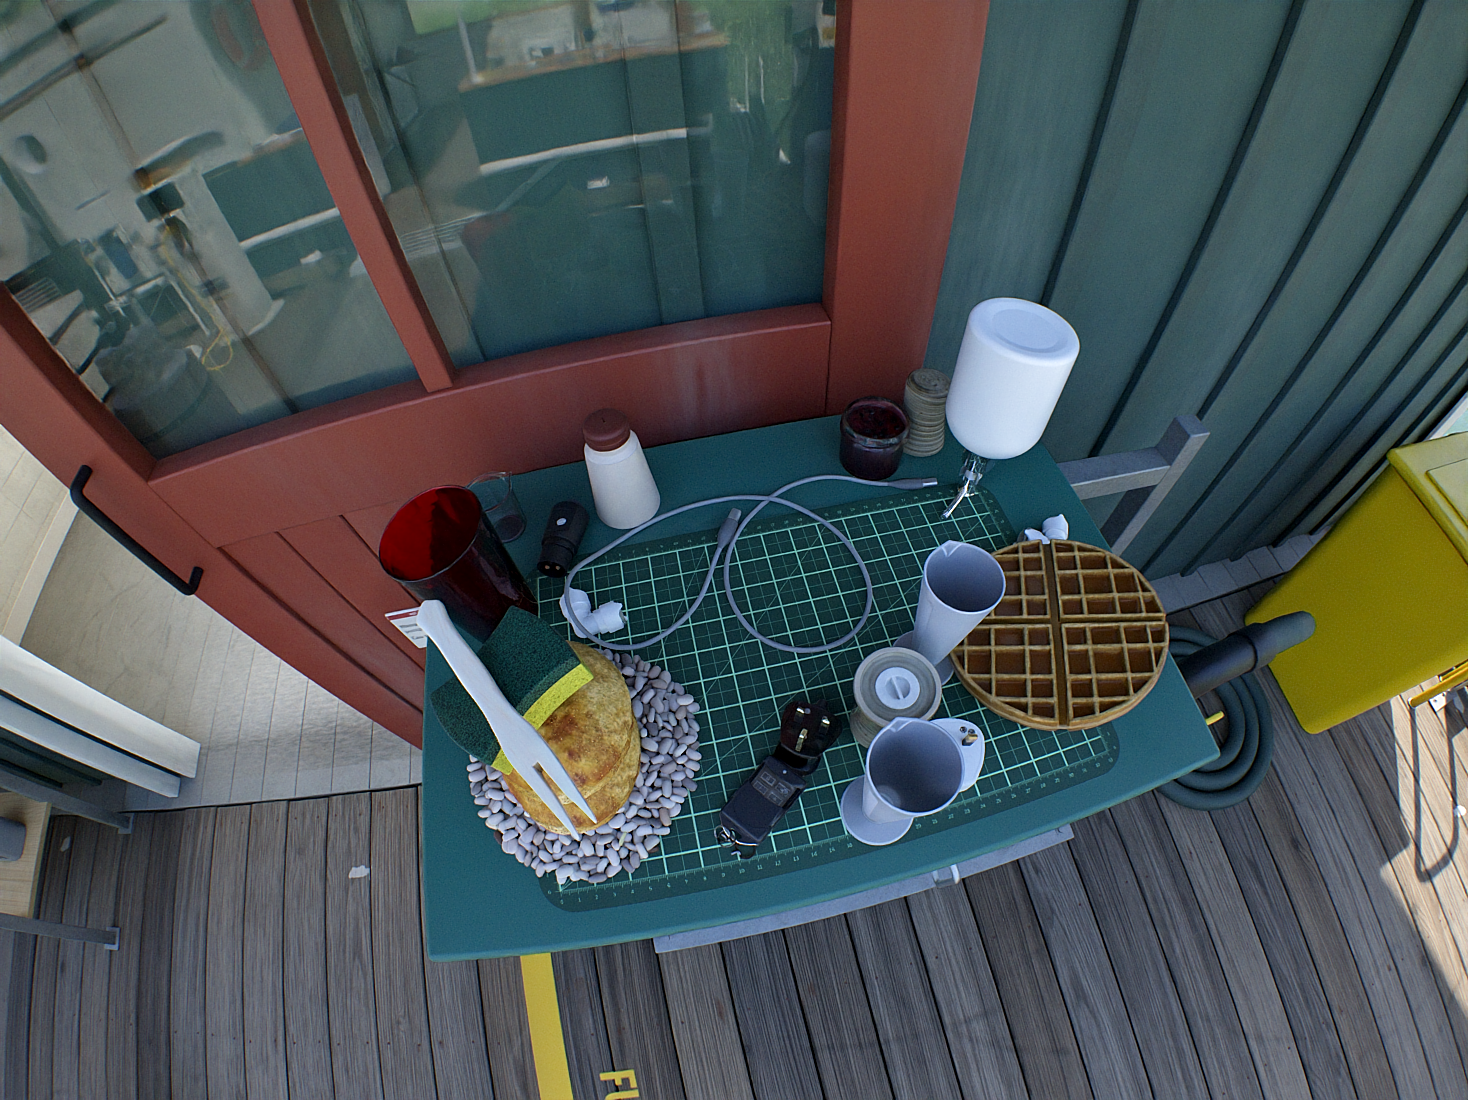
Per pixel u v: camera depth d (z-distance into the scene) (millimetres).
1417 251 703
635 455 498
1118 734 421
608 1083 1019
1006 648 430
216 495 576
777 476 582
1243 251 683
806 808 403
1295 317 815
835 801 405
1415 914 1004
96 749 1092
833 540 533
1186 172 571
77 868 1176
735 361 623
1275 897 1124
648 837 385
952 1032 1059
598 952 1189
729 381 644
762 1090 1011
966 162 545
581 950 1190
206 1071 926
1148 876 1208
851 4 350
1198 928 1117
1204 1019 990
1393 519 1009
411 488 658
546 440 653
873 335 630
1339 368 966
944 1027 1070
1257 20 403
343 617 845
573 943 355
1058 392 413
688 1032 1087
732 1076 1030
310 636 849
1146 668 385
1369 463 1417
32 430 413
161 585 1802
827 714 426
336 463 596
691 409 665
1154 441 1049
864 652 470
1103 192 571
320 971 1119
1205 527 1457
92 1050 876
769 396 674
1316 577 1274
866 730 398
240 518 615
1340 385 1010
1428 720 1317
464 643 343
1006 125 513
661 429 680
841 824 396
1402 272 745
